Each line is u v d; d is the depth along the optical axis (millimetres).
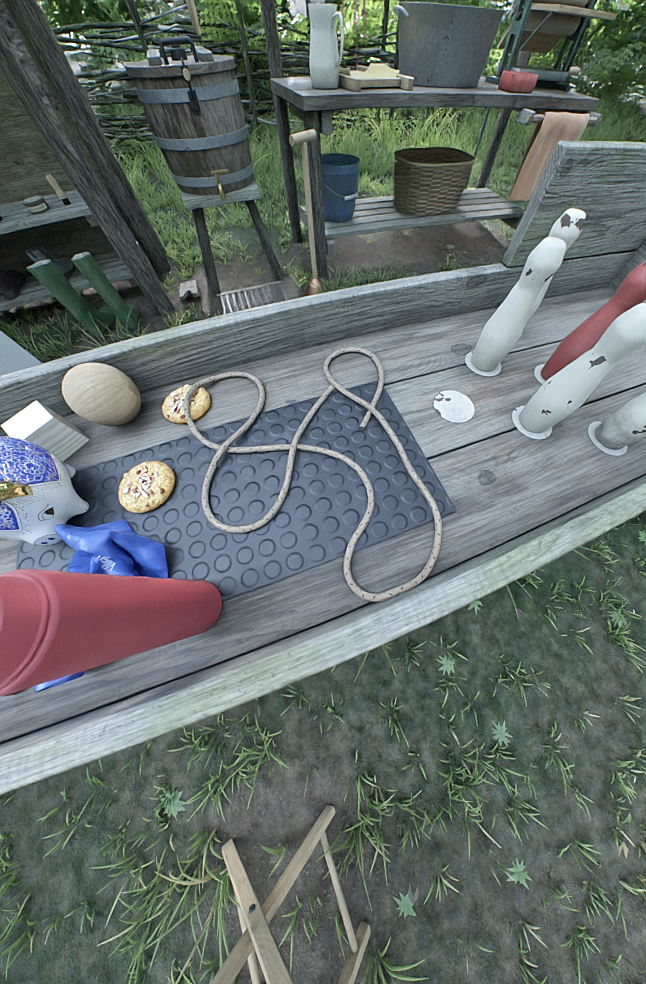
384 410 334
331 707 684
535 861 545
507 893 521
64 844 530
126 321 1269
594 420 340
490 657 737
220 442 310
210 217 1813
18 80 655
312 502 280
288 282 1544
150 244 1449
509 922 500
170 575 245
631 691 696
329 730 661
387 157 2489
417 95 968
